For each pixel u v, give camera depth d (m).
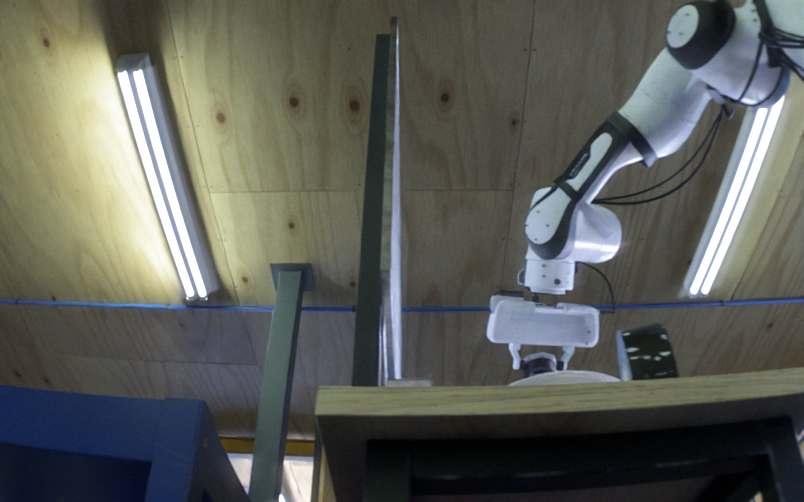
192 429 0.512
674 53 0.872
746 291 3.118
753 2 0.771
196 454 0.500
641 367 0.672
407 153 2.551
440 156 2.560
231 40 2.198
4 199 2.705
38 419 0.514
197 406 0.527
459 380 3.634
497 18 2.140
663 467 0.563
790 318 3.287
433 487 0.576
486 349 3.430
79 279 3.086
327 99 2.378
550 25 2.151
